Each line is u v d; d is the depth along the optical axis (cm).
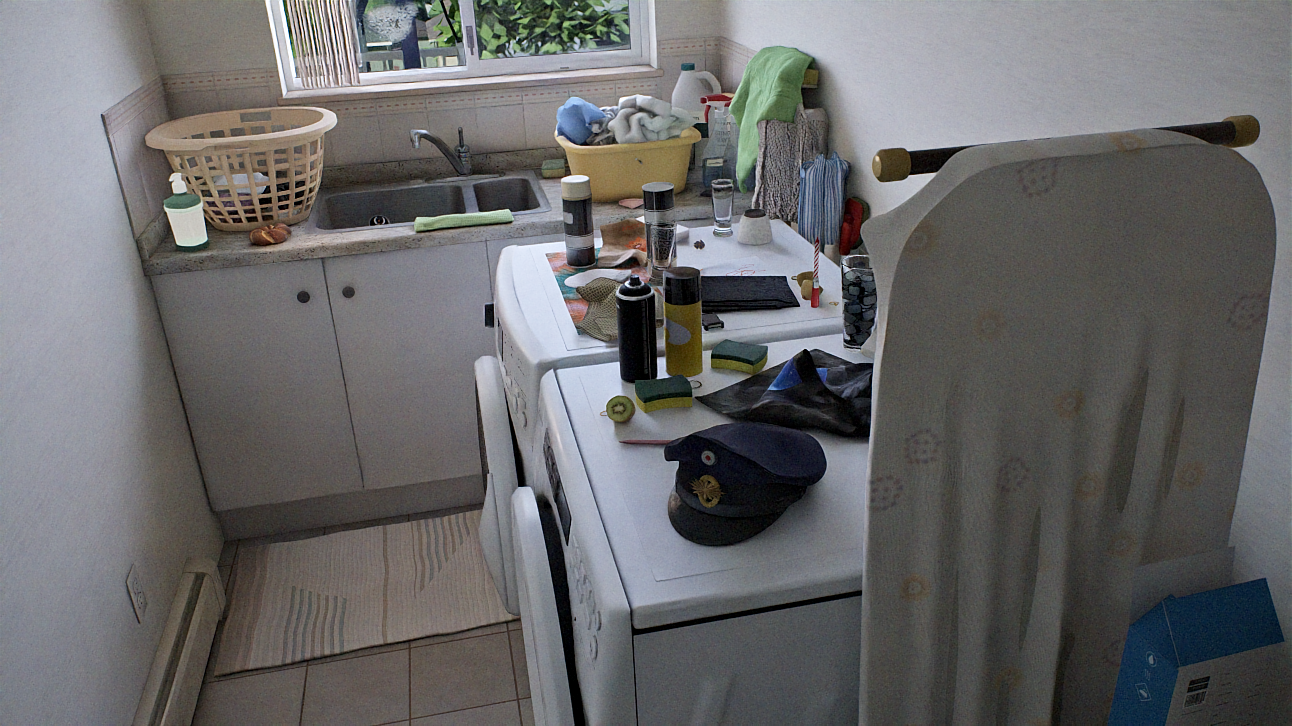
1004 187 99.1
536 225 273.2
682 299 164.1
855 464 142.8
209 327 268.5
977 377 106.5
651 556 124.8
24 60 197.7
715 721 124.9
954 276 101.4
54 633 178.3
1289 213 115.9
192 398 275.5
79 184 219.2
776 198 250.0
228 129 292.1
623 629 116.5
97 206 228.9
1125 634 124.1
